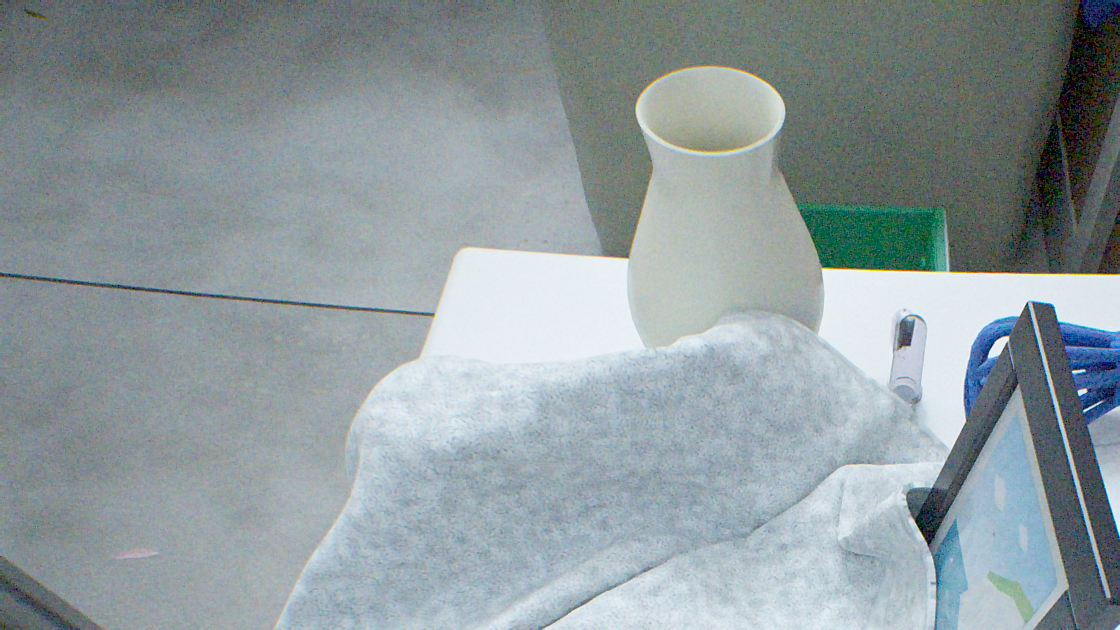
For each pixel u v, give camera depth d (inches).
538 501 20.77
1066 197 71.53
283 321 69.52
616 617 19.88
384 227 75.80
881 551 21.68
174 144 79.63
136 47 86.19
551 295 28.40
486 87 86.81
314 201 77.00
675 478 21.77
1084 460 14.12
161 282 70.99
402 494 19.20
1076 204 69.79
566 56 62.90
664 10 59.79
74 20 87.47
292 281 71.86
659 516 22.38
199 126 81.11
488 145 82.30
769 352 20.88
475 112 84.72
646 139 20.19
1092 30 68.66
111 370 66.08
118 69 84.33
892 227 60.71
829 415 22.44
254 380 66.23
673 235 21.33
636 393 19.40
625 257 75.25
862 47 60.51
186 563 57.81
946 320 28.36
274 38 88.56
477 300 28.13
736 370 20.20
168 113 81.71
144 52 85.90
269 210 76.07
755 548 22.59
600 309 28.15
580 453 19.99
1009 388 16.66
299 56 87.40
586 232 76.72
